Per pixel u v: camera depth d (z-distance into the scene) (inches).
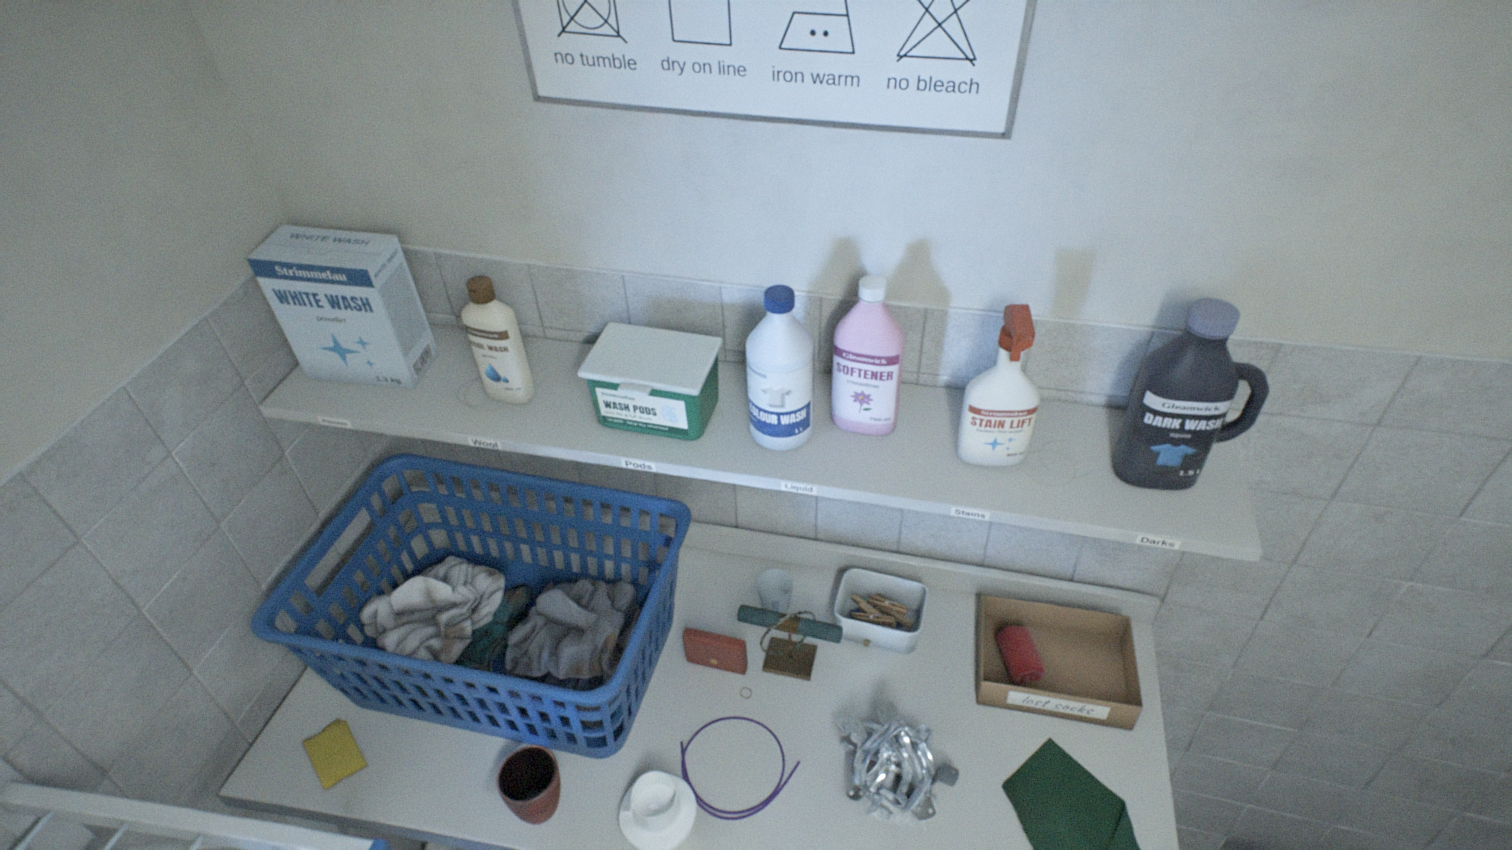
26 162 43.39
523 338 60.13
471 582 61.43
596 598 59.78
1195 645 67.10
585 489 61.06
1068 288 49.92
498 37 47.44
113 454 48.82
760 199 50.27
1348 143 42.29
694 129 48.35
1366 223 44.49
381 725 60.41
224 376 54.89
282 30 50.04
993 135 44.94
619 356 51.58
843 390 50.98
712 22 44.24
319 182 56.25
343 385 57.04
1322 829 79.01
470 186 53.97
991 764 57.36
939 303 52.30
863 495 49.77
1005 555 65.10
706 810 55.47
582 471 68.99
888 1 41.90
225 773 60.11
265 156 55.85
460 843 55.59
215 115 52.58
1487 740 66.89
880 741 53.95
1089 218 46.99
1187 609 64.74
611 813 55.74
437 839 55.89
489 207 54.68
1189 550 47.24
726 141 48.40
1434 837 76.12
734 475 50.95
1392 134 41.73
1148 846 53.90
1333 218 44.62
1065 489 49.43
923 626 64.60
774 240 51.84
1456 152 41.78
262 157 55.95
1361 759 71.55
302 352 55.94
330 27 49.26
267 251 52.08
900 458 51.39
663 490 68.47
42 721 47.70
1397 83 40.39
